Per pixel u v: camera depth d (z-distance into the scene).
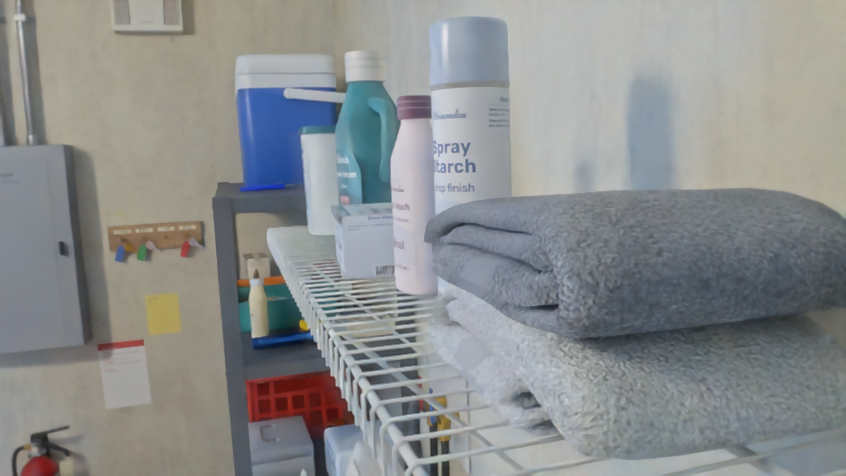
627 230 0.286
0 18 1.919
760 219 0.309
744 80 0.488
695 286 0.275
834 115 0.416
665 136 0.583
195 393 2.209
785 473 0.280
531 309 0.309
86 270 2.070
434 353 0.463
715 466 0.284
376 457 0.376
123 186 2.073
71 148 2.006
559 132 0.768
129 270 2.106
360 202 0.963
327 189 1.137
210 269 2.178
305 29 2.176
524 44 0.838
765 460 0.292
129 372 2.140
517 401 0.328
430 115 0.640
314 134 1.124
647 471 0.645
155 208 2.108
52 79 1.981
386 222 0.733
